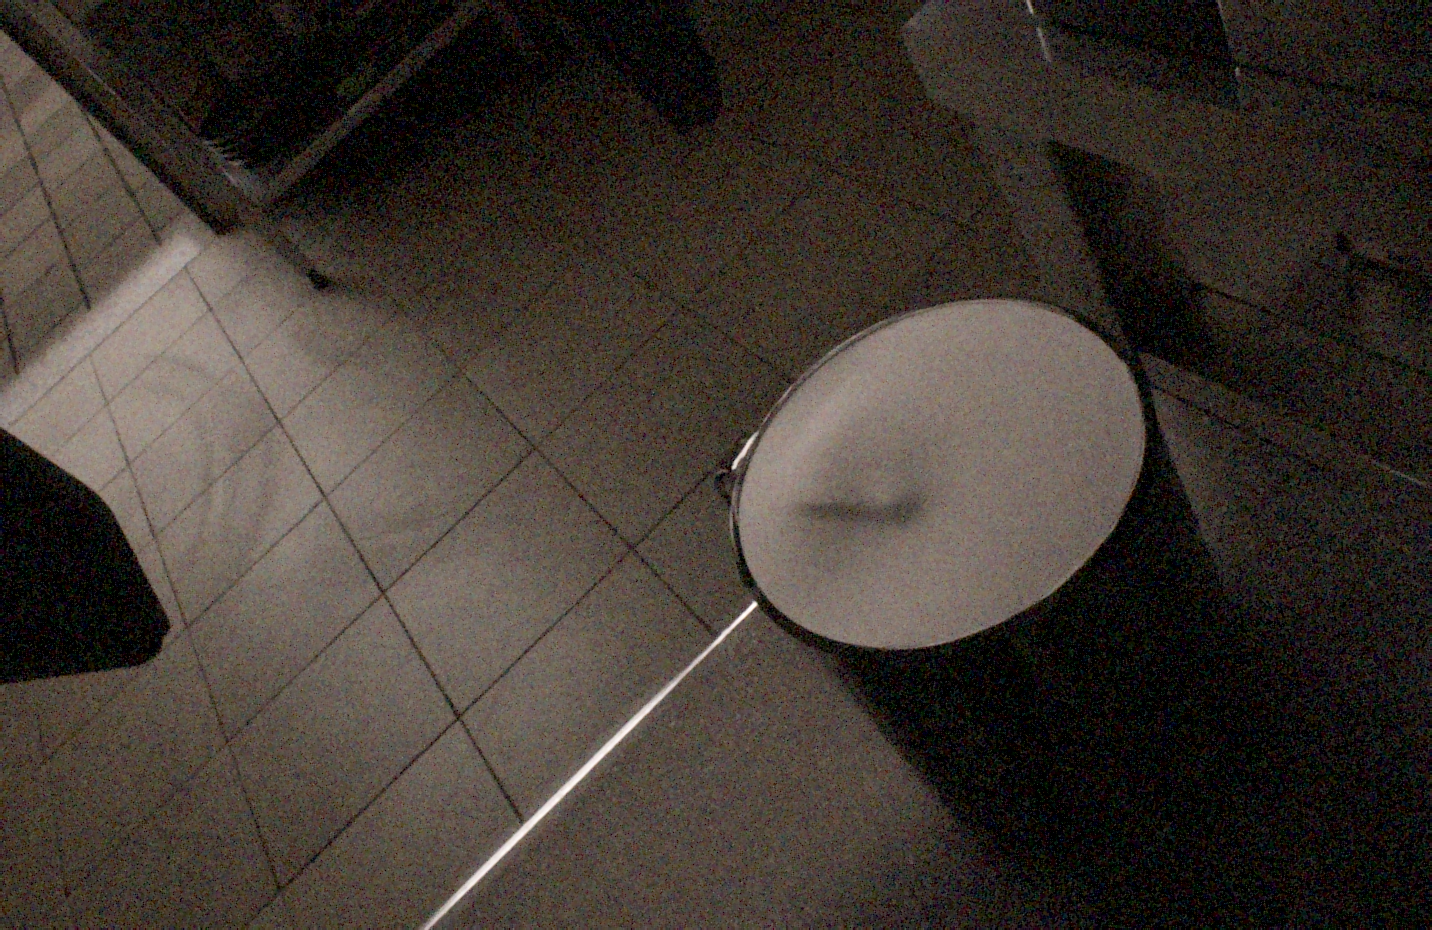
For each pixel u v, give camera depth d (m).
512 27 2.639
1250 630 0.280
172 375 2.809
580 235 2.266
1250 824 0.255
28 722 2.225
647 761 0.344
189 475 2.478
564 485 1.854
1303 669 0.268
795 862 0.303
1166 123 0.352
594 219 2.274
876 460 0.236
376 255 2.646
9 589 0.067
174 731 1.983
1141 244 0.465
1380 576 0.272
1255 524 0.294
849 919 0.287
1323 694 0.263
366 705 1.781
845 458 0.240
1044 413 0.225
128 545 0.078
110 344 3.111
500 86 2.847
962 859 0.282
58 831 1.979
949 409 0.237
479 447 2.025
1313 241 0.478
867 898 0.288
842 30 2.230
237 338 2.751
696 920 0.307
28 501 0.074
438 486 2.017
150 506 2.483
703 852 0.317
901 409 0.243
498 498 1.917
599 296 2.113
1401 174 0.294
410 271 2.522
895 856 0.290
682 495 1.709
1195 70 0.341
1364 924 0.234
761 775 0.322
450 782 1.606
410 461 2.103
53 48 2.823
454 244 2.495
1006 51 0.390
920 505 0.226
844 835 0.300
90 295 3.401
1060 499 0.213
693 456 1.745
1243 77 0.330
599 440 1.875
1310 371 0.444
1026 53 0.384
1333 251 0.470
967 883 0.278
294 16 2.832
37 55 2.810
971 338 0.247
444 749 1.647
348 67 2.728
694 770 0.334
